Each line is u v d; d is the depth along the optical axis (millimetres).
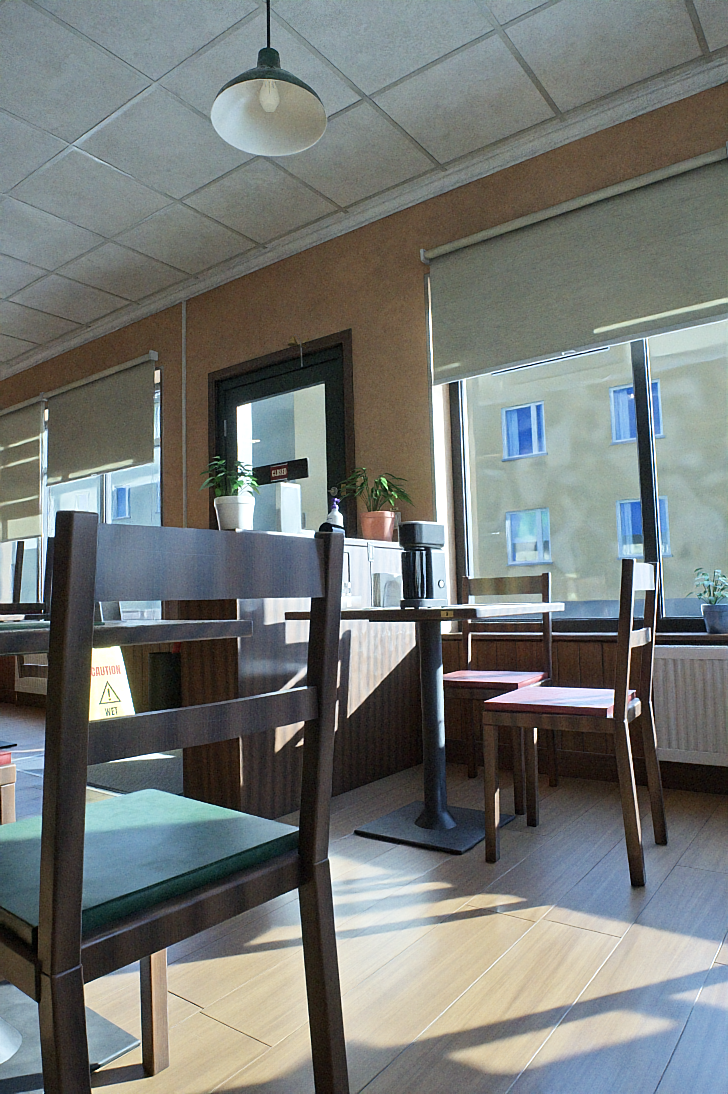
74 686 642
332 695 920
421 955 1496
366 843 2217
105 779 3099
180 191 3475
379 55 2618
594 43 2572
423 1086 1078
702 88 2723
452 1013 1276
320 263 3908
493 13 2428
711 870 1890
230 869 853
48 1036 633
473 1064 1127
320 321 3890
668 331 2748
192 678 2536
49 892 639
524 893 1798
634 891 1780
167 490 4621
